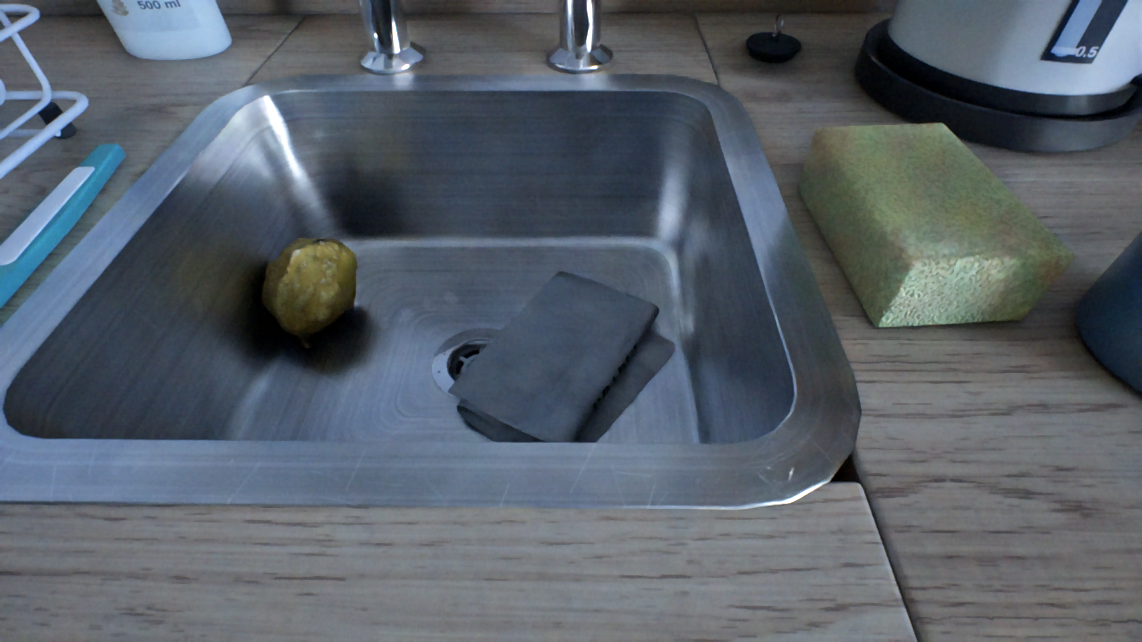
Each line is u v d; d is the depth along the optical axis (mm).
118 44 478
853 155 279
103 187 335
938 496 201
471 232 505
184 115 394
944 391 232
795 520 196
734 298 321
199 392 350
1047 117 347
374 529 195
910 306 244
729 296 330
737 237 319
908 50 377
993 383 234
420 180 468
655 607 177
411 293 468
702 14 514
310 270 400
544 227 500
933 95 359
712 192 377
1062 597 178
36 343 251
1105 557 186
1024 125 341
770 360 263
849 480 216
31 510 200
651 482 204
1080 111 343
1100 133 343
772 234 298
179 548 191
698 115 407
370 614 176
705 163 398
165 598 180
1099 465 209
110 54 465
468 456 212
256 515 198
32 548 191
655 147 444
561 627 174
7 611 178
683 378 406
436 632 173
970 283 235
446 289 471
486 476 206
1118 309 229
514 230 503
